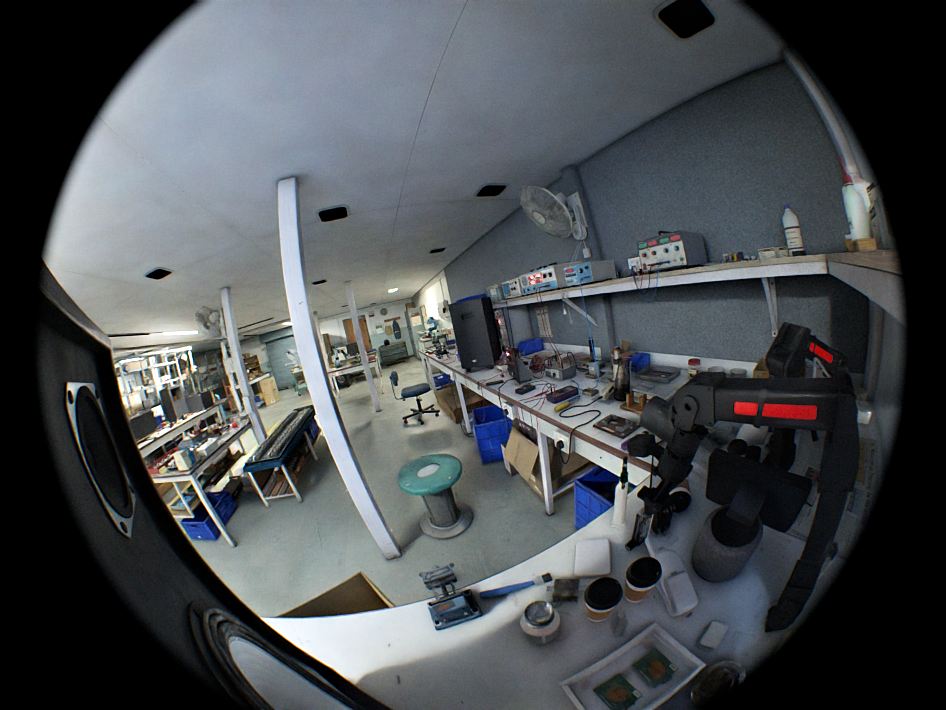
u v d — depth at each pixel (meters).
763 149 0.438
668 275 0.927
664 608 0.217
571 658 0.193
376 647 0.250
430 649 0.256
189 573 0.080
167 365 2.929
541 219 1.610
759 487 0.230
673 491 0.455
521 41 0.496
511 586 0.389
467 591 0.390
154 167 0.346
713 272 0.722
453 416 3.377
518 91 0.790
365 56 0.466
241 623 0.086
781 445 0.279
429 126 0.973
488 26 0.424
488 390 1.891
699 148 0.755
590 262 1.381
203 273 1.515
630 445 0.403
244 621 0.106
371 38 0.396
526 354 2.610
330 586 0.989
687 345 1.206
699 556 0.252
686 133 0.775
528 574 0.422
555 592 0.338
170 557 0.066
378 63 0.517
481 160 1.402
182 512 0.966
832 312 0.349
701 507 0.403
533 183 1.865
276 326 7.275
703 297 1.048
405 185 1.533
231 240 1.301
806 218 0.377
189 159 0.469
